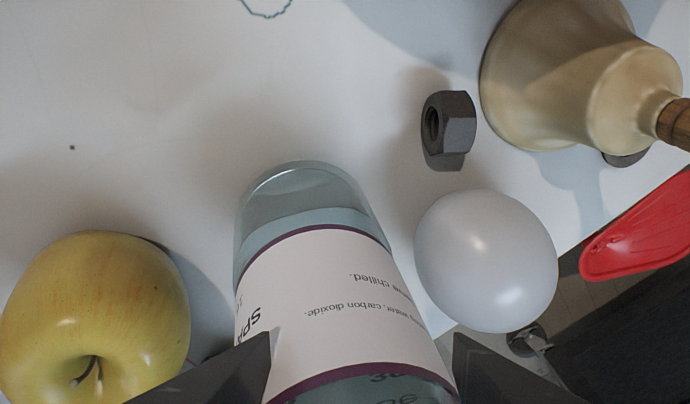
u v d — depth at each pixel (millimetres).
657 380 1391
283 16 185
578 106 176
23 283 171
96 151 194
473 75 212
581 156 246
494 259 188
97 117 187
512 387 82
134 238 201
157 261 194
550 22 192
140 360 168
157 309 177
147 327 171
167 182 206
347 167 221
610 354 1270
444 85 212
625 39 172
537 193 251
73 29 171
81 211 204
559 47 186
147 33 177
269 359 113
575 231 269
